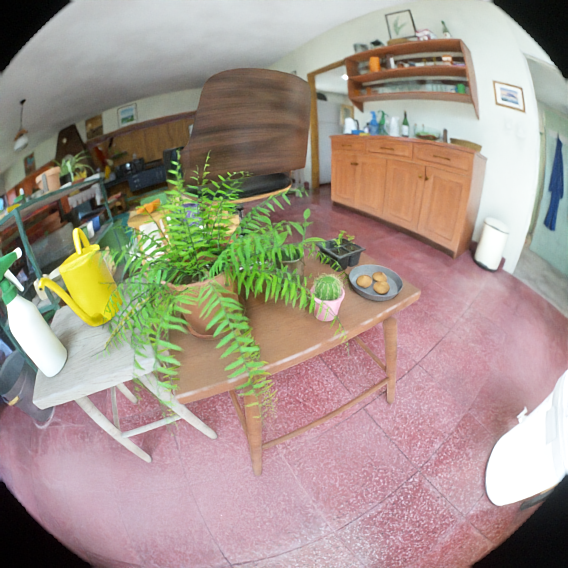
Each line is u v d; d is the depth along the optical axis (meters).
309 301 0.472
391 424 0.531
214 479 0.419
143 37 1.029
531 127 0.475
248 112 0.525
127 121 3.386
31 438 0.256
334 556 0.186
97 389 0.237
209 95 0.451
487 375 0.561
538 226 1.281
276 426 0.578
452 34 0.500
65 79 0.867
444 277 1.169
